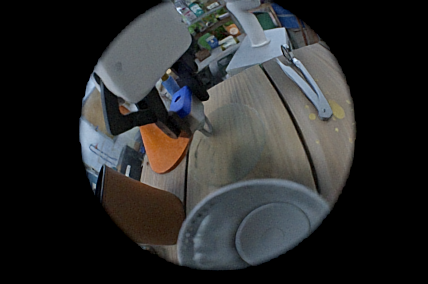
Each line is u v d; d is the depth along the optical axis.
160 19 0.067
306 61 0.150
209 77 1.429
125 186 0.091
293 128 0.121
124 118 0.077
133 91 0.069
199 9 0.783
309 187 0.083
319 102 0.104
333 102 0.100
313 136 0.102
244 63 0.562
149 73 0.077
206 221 0.065
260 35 0.532
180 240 0.051
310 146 0.100
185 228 0.056
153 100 0.093
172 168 0.188
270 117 0.144
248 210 0.088
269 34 0.619
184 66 0.135
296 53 0.171
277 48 0.491
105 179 0.074
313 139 0.101
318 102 0.106
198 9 0.781
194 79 0.138
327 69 0.120
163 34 0.076
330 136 0.090
